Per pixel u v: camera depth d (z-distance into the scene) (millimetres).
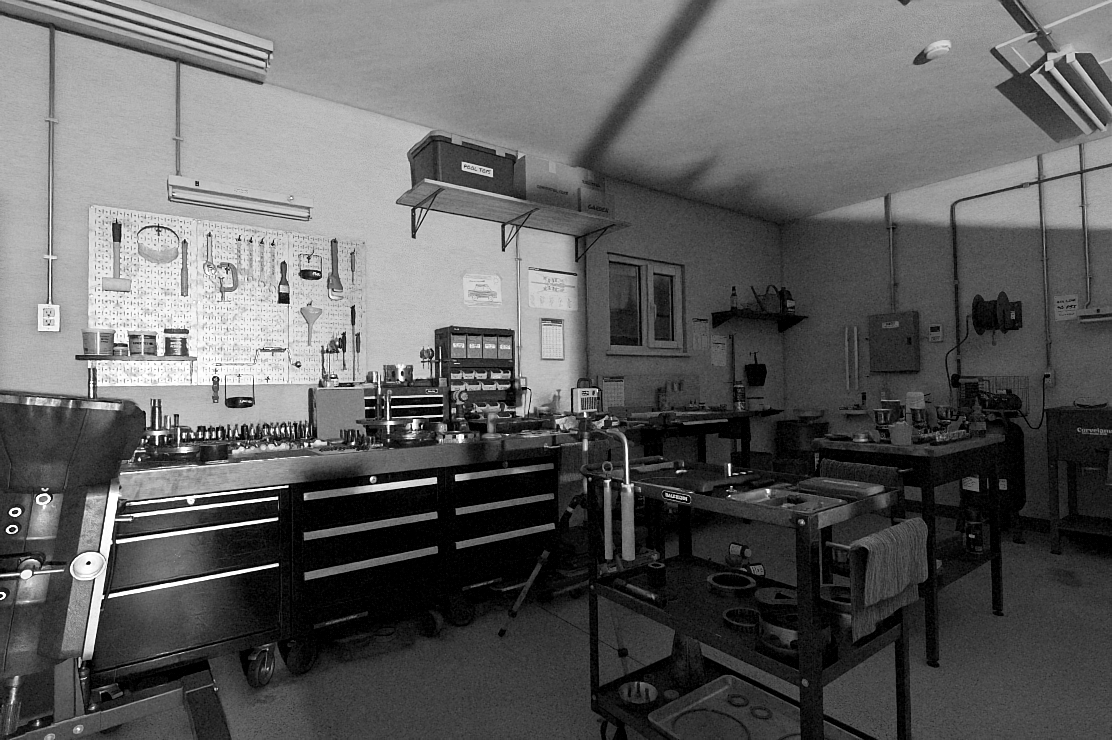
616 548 2575
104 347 2340
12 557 1245
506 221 3644
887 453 2311
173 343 2483
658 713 1581
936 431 2480
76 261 2430
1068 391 3883
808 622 1132
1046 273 3966
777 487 1556
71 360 2411
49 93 2377
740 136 3629
